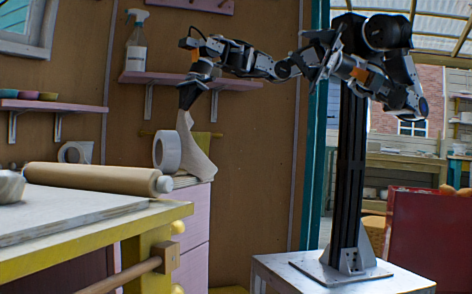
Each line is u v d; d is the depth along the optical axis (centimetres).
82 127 121.1
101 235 38.9
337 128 643.7
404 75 92.2
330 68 77.9
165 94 139.5
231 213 159.6
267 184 165.0
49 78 102.6
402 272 115.8
